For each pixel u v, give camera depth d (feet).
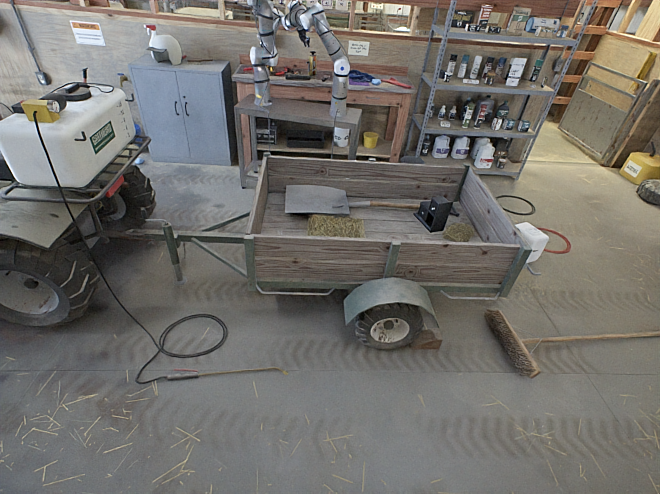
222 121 11.774
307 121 9.946
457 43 12.002
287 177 8.733
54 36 11.464
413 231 8.179
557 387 6.851
